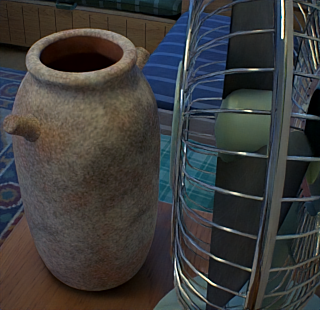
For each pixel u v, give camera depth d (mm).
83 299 526
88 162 408
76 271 492
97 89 395
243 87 312
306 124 348
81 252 470
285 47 187
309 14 332
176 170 241
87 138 400
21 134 395
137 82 425
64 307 517
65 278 511
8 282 538
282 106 185
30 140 406
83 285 513
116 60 451
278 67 187
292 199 197
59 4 2434
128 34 2416
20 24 2571
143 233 493
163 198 1120
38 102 402
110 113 402
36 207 453
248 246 245
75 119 395
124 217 457
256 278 202
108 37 443
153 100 445
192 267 230
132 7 2323
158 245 591
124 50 424
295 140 235
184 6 2224
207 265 569
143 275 555
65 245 467
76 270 490
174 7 2263
